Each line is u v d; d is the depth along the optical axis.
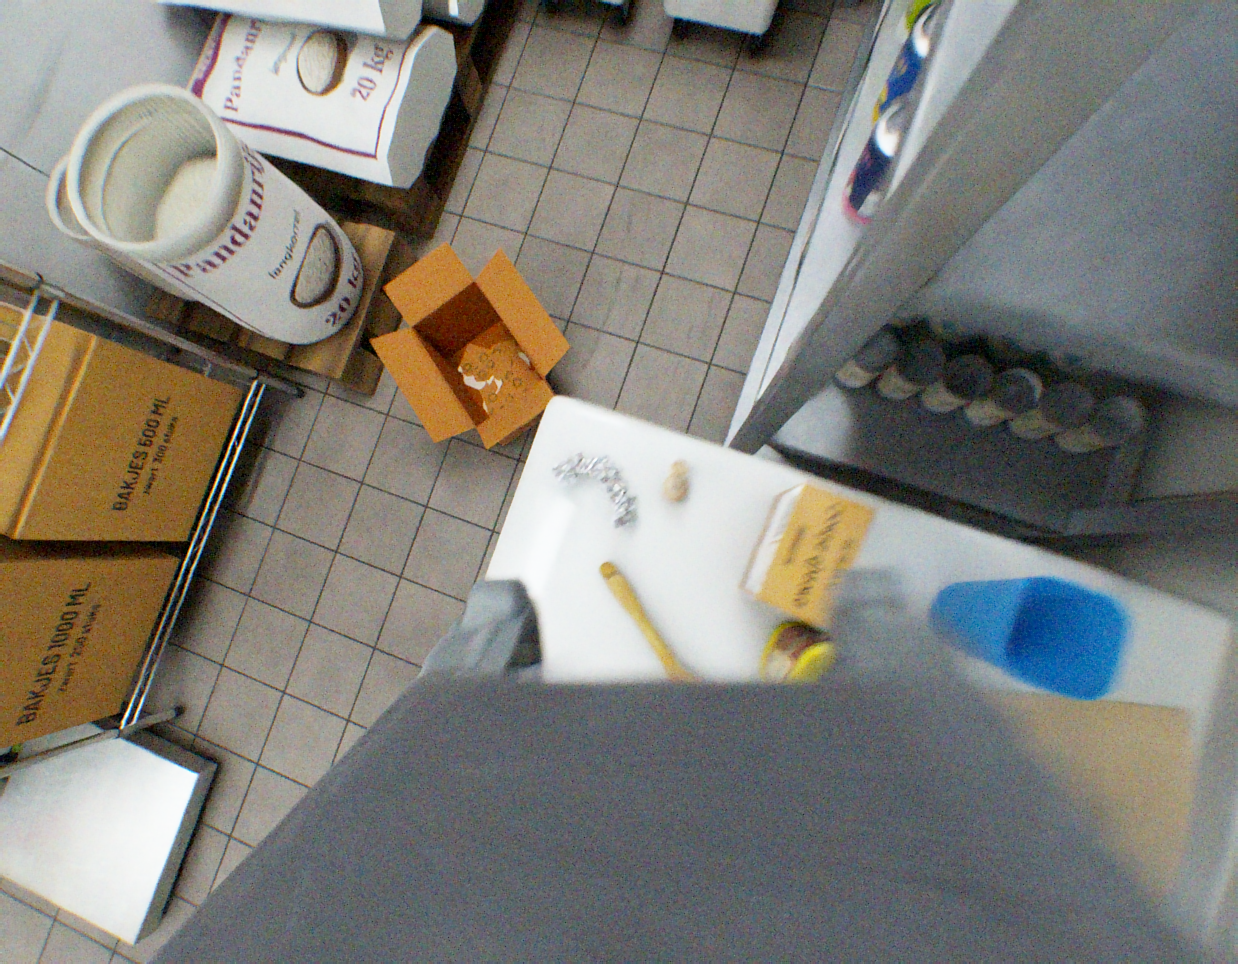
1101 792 0.363
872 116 0.681
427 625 1.312
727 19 1.235
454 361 1.358
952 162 0.192
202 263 0.914
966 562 0.386
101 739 1.164
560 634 0.415
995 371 0.643
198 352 1.086
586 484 0.423
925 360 0.588
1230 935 0.393
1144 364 0.270
